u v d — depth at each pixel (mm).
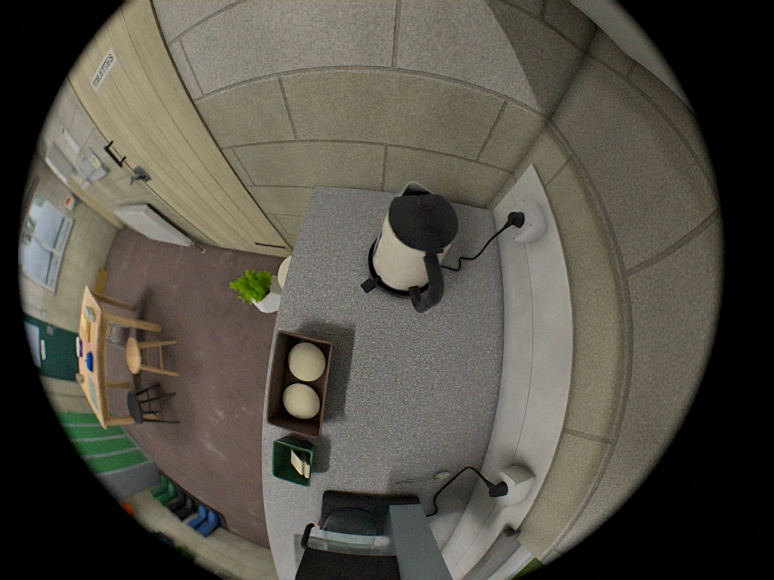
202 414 930
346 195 589
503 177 500
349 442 338
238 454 834
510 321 422
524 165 414
